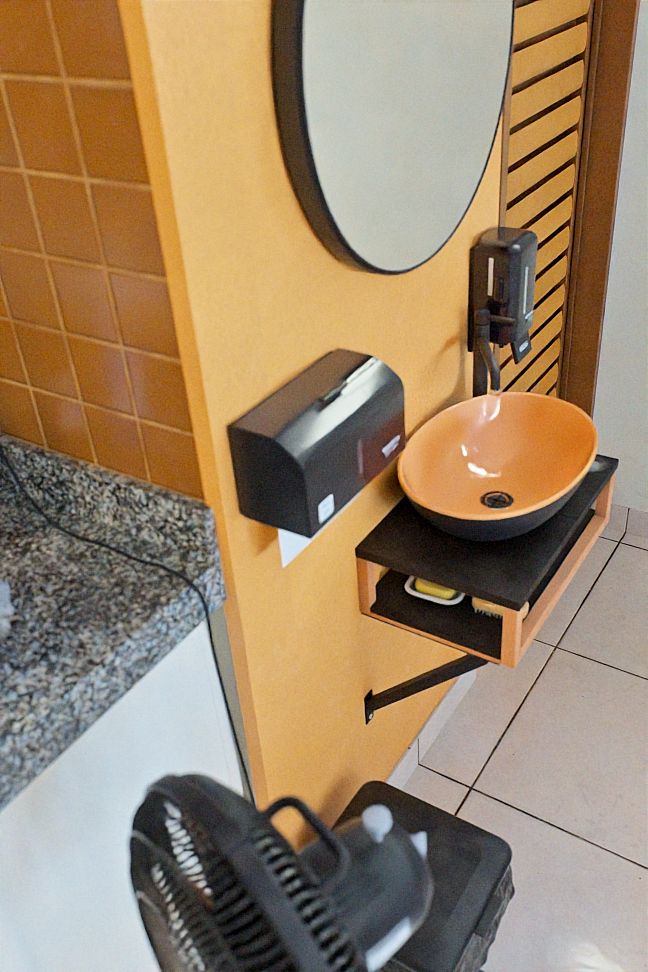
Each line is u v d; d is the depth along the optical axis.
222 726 1.454
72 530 1.363
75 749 1.176
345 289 1.339
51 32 0.976
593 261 2.420
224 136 1.035
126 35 0.919
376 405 1.256
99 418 1.276
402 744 2.034
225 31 0.995
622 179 2.306
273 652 1.433
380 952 0.854
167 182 0.986
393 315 1.485
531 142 2.015
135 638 1.163
